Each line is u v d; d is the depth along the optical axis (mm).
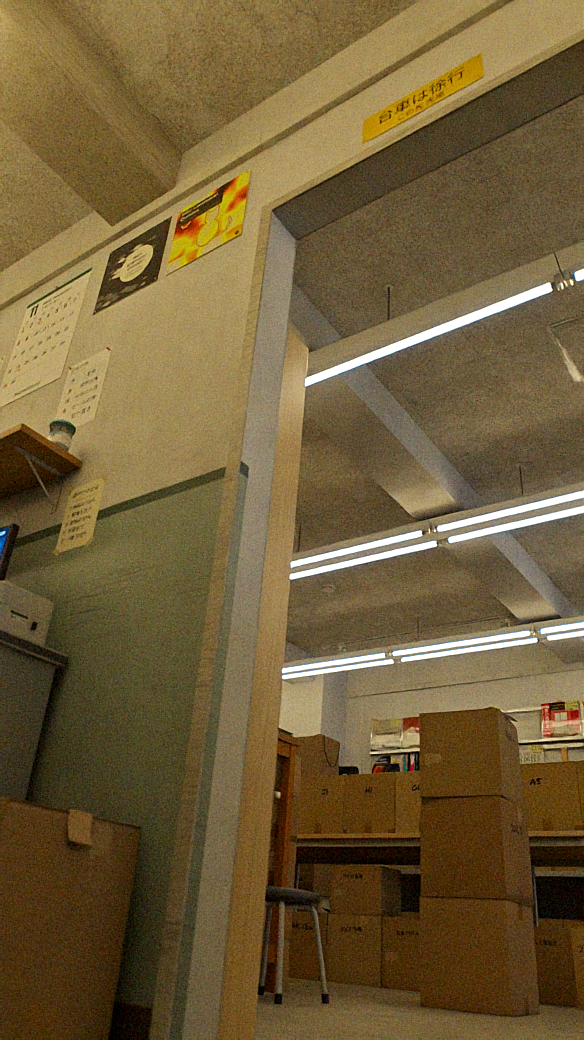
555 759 6257
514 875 2910
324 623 6777
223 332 2086
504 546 4916
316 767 6501
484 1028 2107
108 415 2247
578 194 2830
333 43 2419
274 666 1823
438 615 6432
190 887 1340
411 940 3926
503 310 3365
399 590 6045
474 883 2871
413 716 7181
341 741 7423
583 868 5248
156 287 2439
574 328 3426
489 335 3506
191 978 1293
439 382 3820
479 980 2711
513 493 4674
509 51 1904
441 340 3558
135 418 2151
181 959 1284
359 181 2117
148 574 1798
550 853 4317
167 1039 1221
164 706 1571
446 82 2000
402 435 3918
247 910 1547
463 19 2052
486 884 2847
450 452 4343
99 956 1265
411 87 2095
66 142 2529
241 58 2481
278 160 2349
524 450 4273
